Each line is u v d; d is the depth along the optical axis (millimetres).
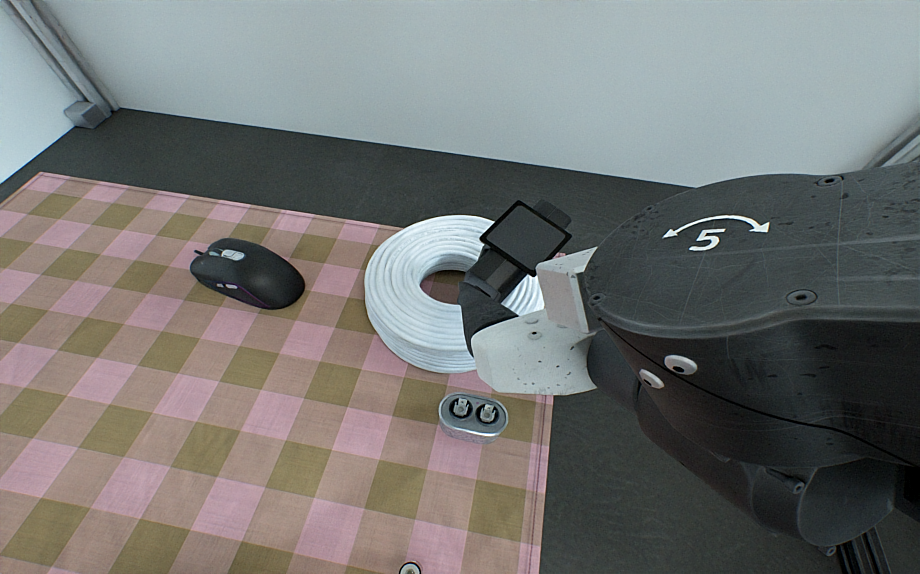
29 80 560
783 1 393
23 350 415
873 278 71
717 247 96
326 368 413
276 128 634
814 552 335
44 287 459
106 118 640
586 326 143
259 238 507
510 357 195
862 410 82
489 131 570
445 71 510
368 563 321
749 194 104
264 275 435
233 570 317
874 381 75
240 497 345
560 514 345
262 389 399
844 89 446
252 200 546
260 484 351
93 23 544
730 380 86
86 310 443
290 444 370
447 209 546
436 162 600
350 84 548
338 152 607
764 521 123
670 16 418
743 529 343
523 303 398
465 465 364
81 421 377
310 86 562
